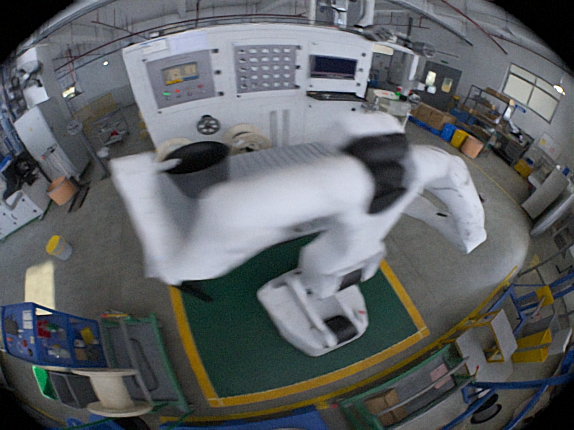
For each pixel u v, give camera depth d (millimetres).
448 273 1499
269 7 3085
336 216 334
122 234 1746
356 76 1580
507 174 2868
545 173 1476
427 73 4341
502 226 1862
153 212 404
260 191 246
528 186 2714
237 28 873
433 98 4911
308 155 1231
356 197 280
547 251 1532
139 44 701
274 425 675
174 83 1188
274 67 1334
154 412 511
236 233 262
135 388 750
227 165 893
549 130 1573
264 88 1530
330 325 903
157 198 421
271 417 800
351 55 1320
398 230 1813
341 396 910
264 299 1056
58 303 1158
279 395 931
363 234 397
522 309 949
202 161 1045
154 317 1129
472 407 371
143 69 946
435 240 1735
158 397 741
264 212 250
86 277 1403
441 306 1306
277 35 1021
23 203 1494
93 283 1375
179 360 1061
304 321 976
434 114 3258
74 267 1452
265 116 1830
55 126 1528
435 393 720
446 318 1230
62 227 1785
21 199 1424
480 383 587
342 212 311
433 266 1554
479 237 421
